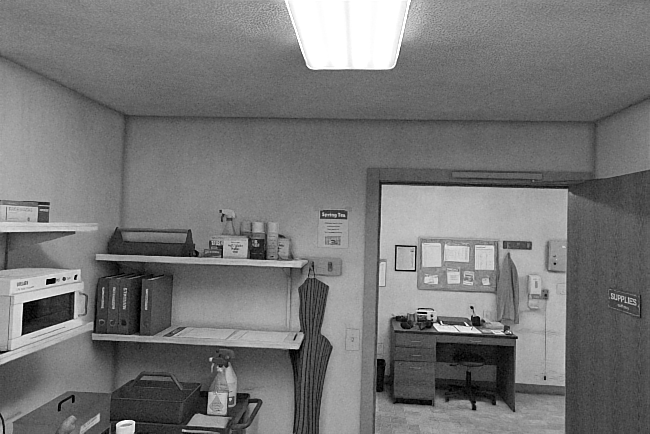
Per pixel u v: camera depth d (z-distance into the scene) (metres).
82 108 2.253
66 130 2.138
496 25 1.345
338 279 2.544
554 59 1.596
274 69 1.779
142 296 2.338
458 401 4.827
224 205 2.603
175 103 2.341
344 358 2.529
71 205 2.189
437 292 5.268
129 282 2.345
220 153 2.614
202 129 2.626
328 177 2.564
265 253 2.376
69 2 1.292
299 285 2.559
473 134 2.513
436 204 5.298
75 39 1.555
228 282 2.589
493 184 2.545
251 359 2.567
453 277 5.249
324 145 2.571
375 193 2.531
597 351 2.125
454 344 5.175
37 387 2.002
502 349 4.984
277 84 1.967
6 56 1.748
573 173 2.457
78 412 1.667
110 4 1.294
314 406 2.484
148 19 1.379
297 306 2.556
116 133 2.565
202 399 2.496
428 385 4.654
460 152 2.515
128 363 2.618
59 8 1.332
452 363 5.233
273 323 2.564
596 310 2.141
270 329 2.564
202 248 2.606
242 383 2.567
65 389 2.192
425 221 5.301
